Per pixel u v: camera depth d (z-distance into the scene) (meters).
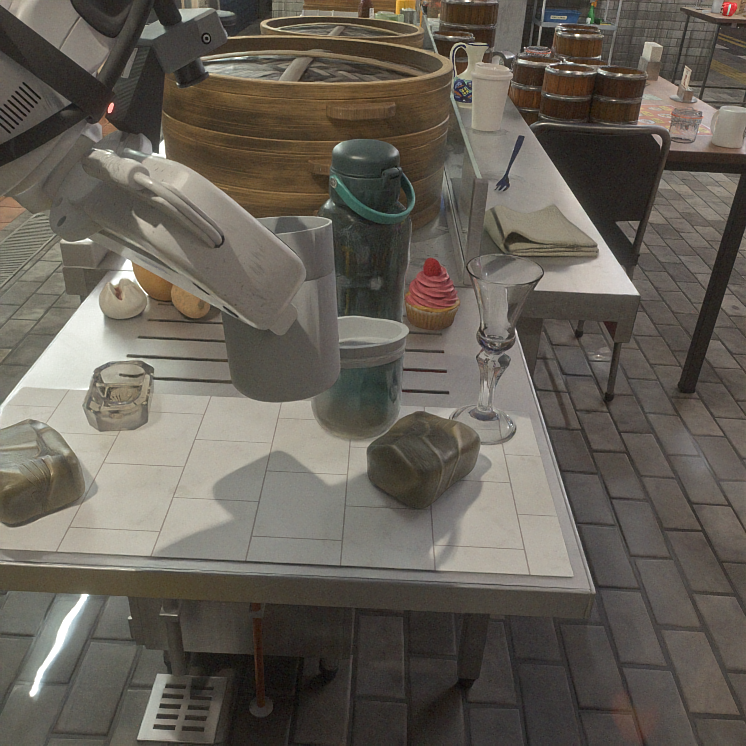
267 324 0.327
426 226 1.177
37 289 2.874
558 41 2.140
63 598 1.603
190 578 0.546
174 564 0.550
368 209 0.568
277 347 0.418
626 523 1.874
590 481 2.011
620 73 1.903
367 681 1.458
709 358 2.624
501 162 1.512
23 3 0.285
